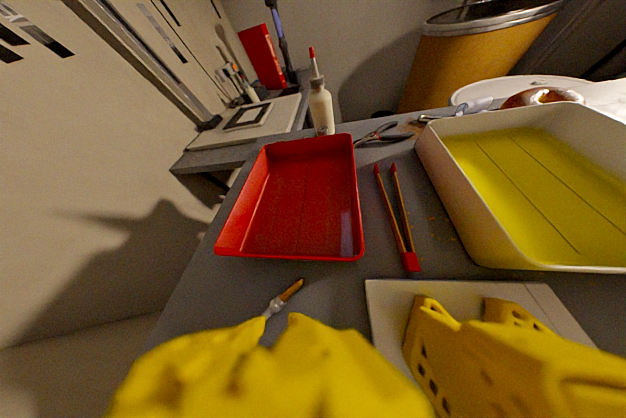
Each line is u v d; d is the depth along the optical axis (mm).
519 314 92
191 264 191
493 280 121
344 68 1129
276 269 165
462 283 116
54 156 349
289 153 261
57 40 359
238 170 955
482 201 118
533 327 89
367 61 1084
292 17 905
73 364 256
